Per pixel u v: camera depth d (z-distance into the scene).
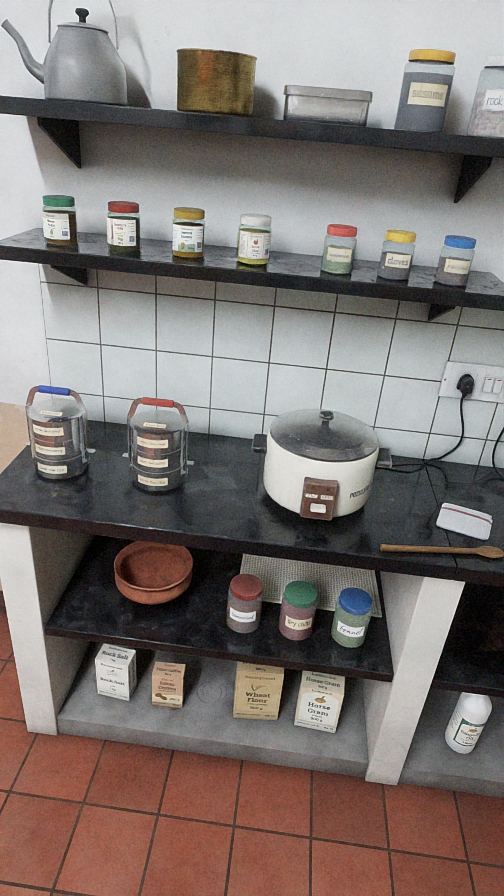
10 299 1.504
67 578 1.602
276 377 1.523
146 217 1.371
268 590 1.647
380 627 1.559
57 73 1.074
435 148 1.034
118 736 1.659
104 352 1.539
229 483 1.409
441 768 1.602
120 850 1.425
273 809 1.539
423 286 1.163
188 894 1.355
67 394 1.305
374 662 1.454
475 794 1.616
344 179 1.289
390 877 1.419
